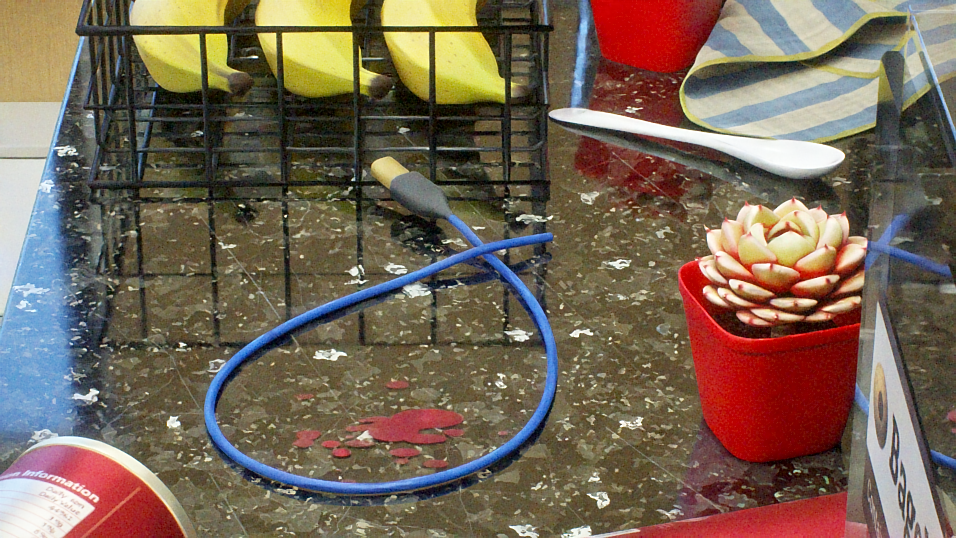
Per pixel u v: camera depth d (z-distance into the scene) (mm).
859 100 1223
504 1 1324
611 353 1038
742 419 961
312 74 1183
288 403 1007
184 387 1017
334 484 953
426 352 1039
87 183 1159
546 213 1135
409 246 1111
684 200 1145
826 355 949
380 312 1065
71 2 2108
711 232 970
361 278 1088
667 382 1020
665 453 978
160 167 1172
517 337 1048
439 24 1194
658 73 1253
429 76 1128
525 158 1179
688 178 1163
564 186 1156
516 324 1057
